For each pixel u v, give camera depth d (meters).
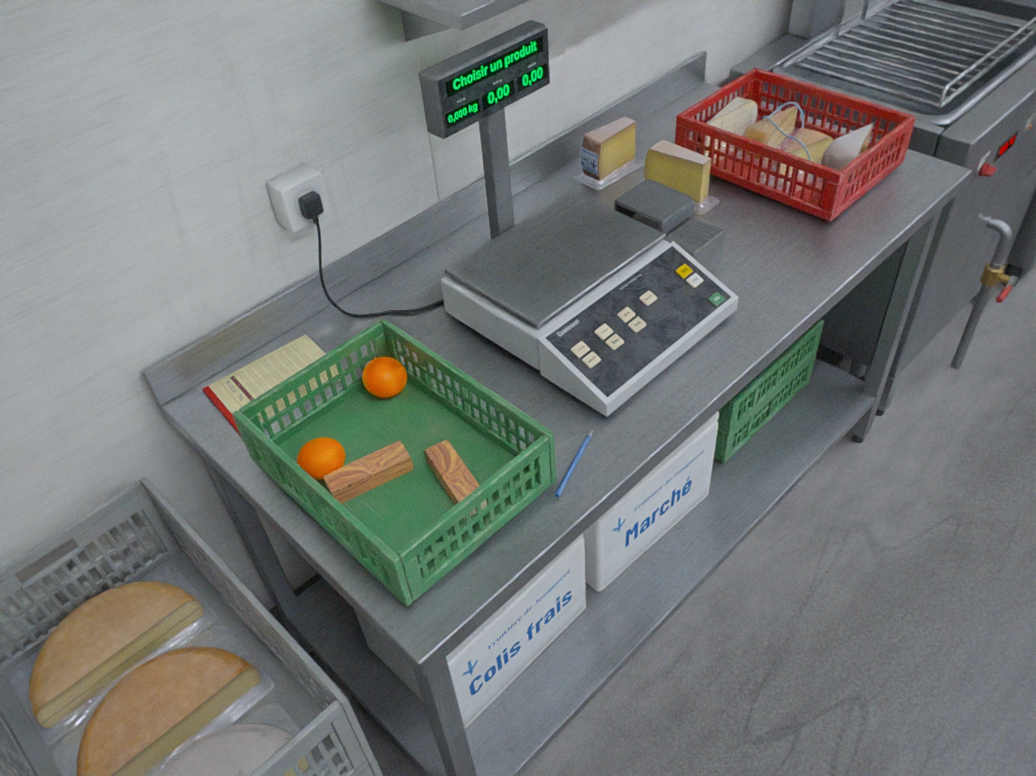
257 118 1.409
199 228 1.428
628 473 1.322
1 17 1.089
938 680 1.953
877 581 2.145
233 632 1.508
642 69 2.079
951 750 1.842
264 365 1.549
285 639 1.260
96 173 1.265
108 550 1.609
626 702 1.968
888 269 2.233
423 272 1.730
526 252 1.558
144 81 1.252
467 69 1.363
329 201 1.594
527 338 1.442
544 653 1.853
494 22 1.675
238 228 1.482
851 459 2.428
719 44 2.263
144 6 1.204
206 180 1.397
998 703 1.907
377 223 1.704
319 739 1.199
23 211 1.217
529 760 1.699
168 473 1.625
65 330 1.345
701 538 2.036
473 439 1.376
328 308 1.668
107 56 1.200
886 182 1.844
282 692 1.421
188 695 1.357
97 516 1.466
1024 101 2.033
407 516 1.275
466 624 1.161
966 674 1.959
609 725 1.933
